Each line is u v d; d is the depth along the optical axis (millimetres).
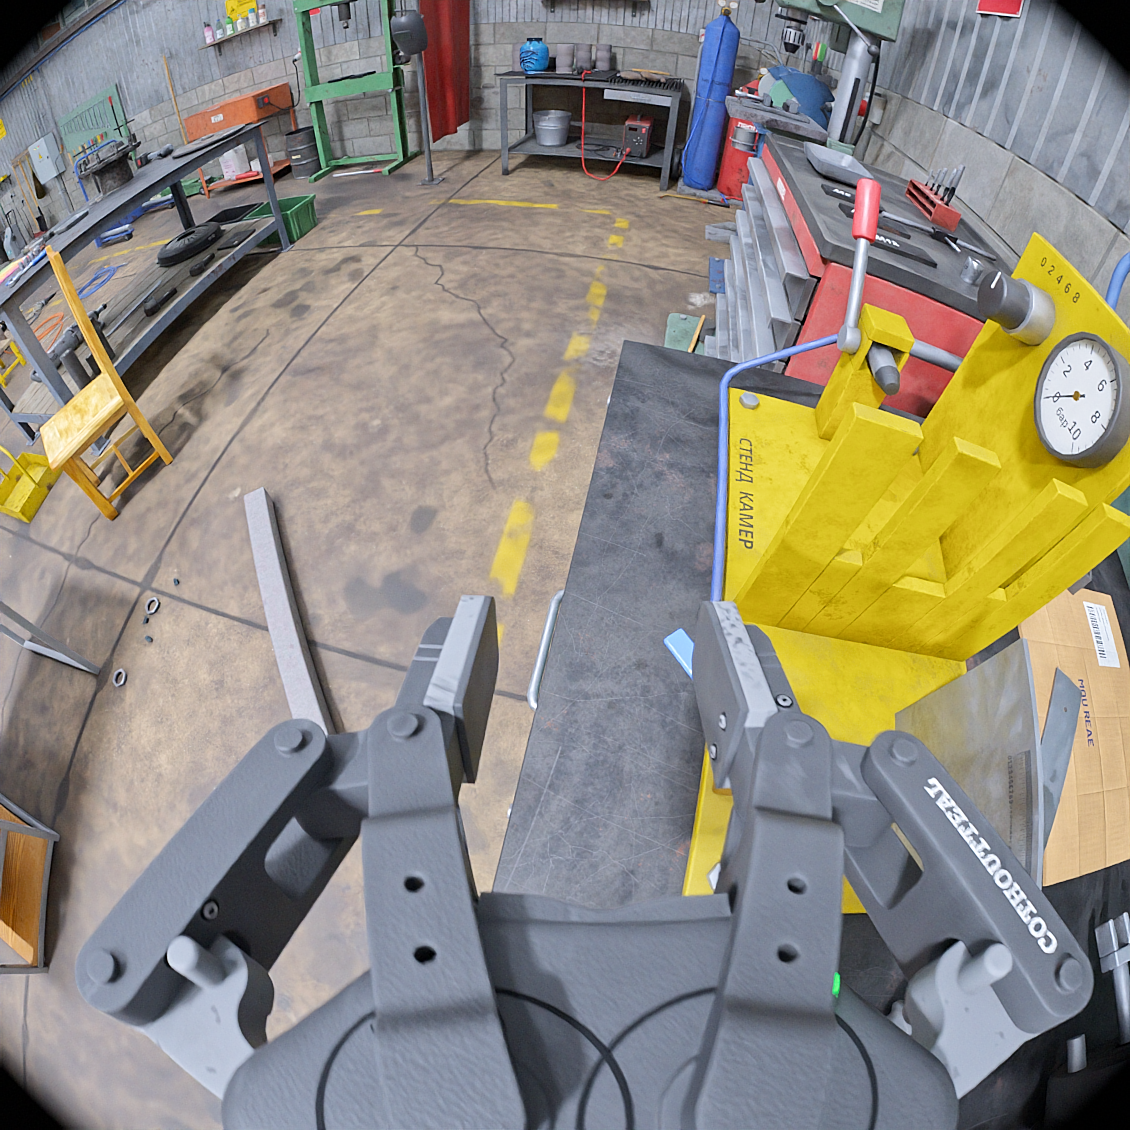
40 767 972
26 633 1188
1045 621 357
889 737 73
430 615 1314
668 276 2240
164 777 1035
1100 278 413
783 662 332
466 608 110
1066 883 236
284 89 2787
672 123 2499
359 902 946
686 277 2247
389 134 3360
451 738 84
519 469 1567
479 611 109
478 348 1878
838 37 827
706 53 2069
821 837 54
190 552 1385
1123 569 399
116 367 1584
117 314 1833
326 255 2376
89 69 2024
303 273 2273
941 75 697
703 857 268
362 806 76
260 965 52
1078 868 237
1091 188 368
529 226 2508
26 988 580
